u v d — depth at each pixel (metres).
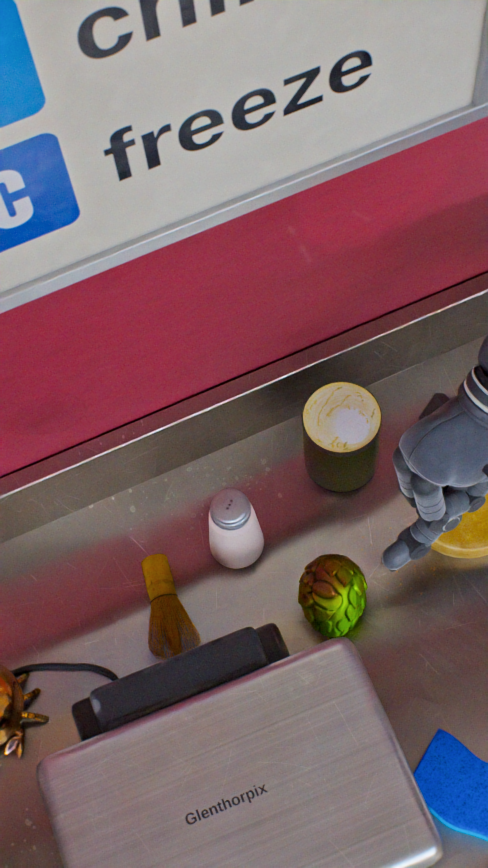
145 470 1.307
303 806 1.054
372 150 1.003
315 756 1.071
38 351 1.078
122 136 0.873
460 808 1.139
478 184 1.150
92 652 1.253
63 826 1.061
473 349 1.374
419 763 1.160
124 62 0.812
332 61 0.899
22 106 0.807
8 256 0.932
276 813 1.053
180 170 0.932
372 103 0.961
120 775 1.075
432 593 1.257
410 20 0.896
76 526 1.314
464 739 1.192
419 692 1.215
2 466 1.222
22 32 0.755
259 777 1.067
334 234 1.119
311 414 1.237
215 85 0.868
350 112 0.959
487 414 1.050
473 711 1.203
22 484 1.228
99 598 1.278
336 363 1.284
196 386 1.251
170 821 1.056
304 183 1.001
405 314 1.284
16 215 0.896
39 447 1.221
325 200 1.067
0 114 0.805
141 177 0.919
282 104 0.916
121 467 1.278
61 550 1.303
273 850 1.040
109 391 1.187
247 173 0.970
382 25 0.888
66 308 1.041
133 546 1.300
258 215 1.044
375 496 1.306
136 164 0.905
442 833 1.156
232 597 1.269
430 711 1.206
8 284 0.961
